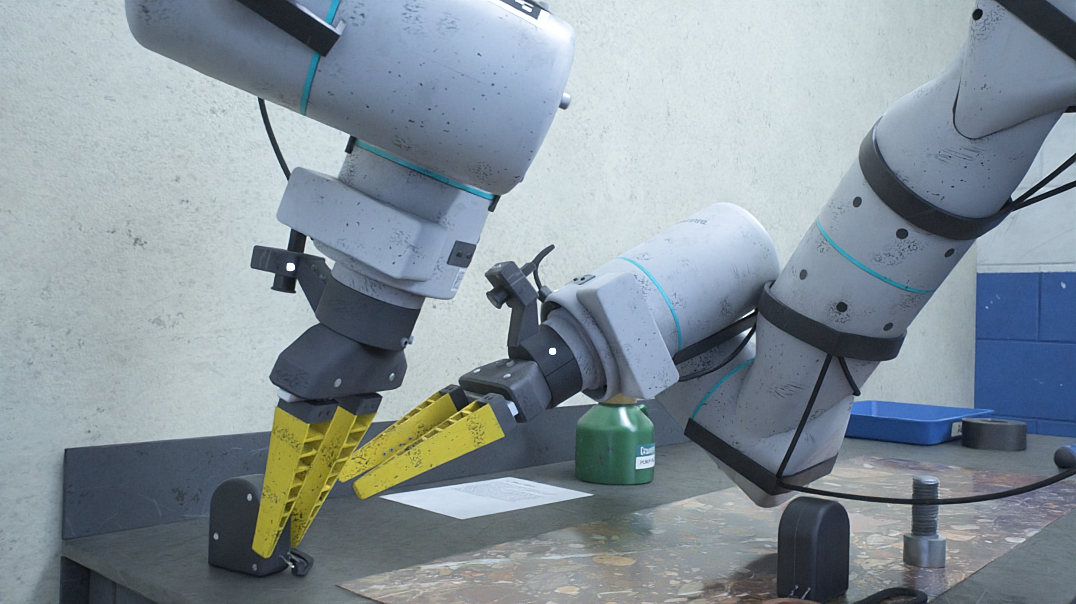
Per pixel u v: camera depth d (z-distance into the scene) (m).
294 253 0.587
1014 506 0.910
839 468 1.124
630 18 1.232
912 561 0.672
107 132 0.708
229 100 0.786
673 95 1.314
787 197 1.591
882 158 0.624
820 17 1.685
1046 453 1.325
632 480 0.973
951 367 2.289
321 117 0.453
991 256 2.417
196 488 0.758
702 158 1.376
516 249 1.064
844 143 1.774
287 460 0.564
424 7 0.424
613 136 1.205
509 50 0.433
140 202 0.728
